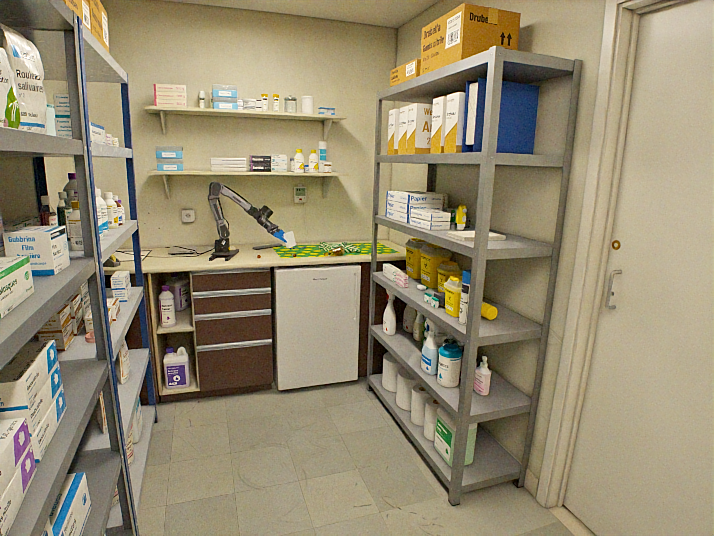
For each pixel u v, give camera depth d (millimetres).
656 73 1401
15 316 817
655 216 1444
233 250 2760
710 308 1284
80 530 1142
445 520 1824
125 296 2034
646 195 1471
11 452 786
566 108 1688
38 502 811
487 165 1559
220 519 1796
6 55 914
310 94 3011
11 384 871
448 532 1761
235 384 2730
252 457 2202
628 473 1579
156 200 2850
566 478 1864
